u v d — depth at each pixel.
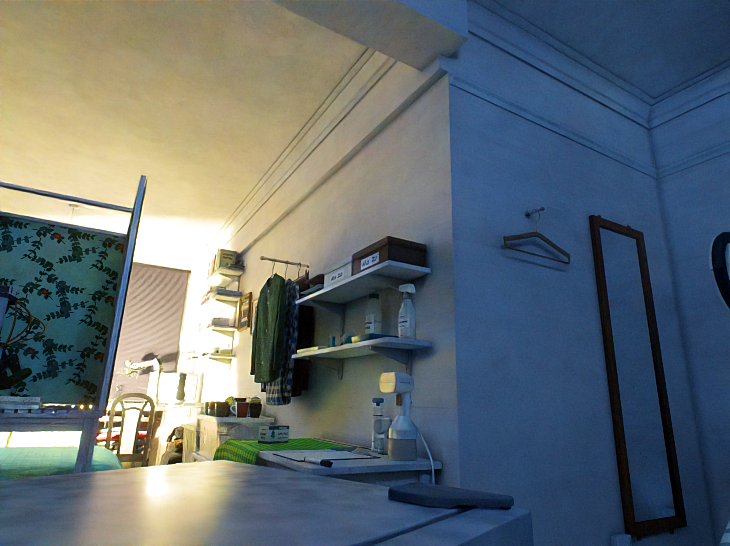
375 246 1.845
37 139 3.327
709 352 2.328
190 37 2.340
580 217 2.218
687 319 2.441
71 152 3.492
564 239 2.113
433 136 1.984
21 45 2.428
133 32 2.319
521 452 1.683
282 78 2.619
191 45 2.393
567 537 1.702
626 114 2.673
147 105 2.899
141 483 0.474
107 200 4.338
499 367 1.725
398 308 1.998
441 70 1.961
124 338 5.184
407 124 2.193
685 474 2.172
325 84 2.659
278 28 2.267
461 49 2.048
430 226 1.894
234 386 4.039
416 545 0.295
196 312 5.610
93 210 4.584
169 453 3.936
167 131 3.178
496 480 1.596
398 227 2.109
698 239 2.459
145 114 2.993
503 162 2.016
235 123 3.062
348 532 0.320
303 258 3.095
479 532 0.330
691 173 2.544
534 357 1.833
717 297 2.338
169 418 4.651
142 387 5.167
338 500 0.422
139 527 0.317
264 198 3.994
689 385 2.369
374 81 2.457
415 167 2.068
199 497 0.417
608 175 2.439
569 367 1.926
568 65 2.409
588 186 2.316
